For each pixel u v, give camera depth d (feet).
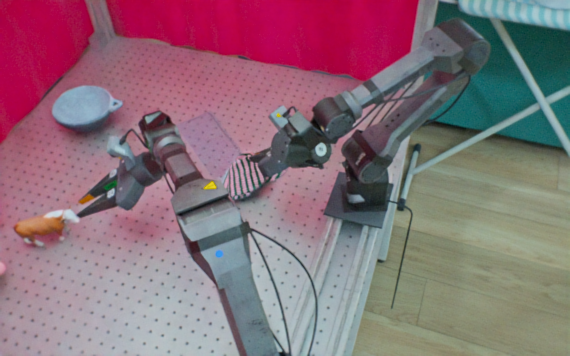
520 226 7.013
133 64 5.408
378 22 4.670
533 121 7.304
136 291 3.741
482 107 7.425
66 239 4.045
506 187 7.441
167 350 3.457
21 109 4.887
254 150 4.581
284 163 3.366
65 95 4.819
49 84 5.192
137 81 5.231
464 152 7.891
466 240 6.900
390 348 6.008
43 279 3.827
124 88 5.187
